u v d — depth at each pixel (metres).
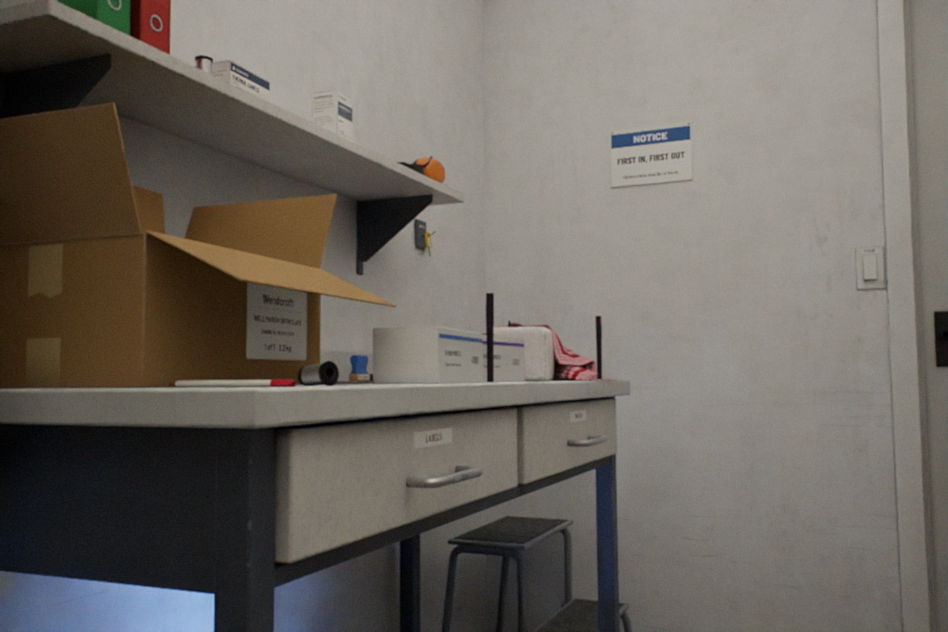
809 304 2.417
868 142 2.383
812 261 2.421
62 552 0.874
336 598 1.949
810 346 2.409
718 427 2.494
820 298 2.407
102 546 0.853
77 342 0.934
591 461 1.763
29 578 1.231
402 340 1.214
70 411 0.834
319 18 1.967
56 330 0.945
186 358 0.966
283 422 0.781
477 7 2.837
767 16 2.510
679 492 2.527
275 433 0.819
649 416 2.575
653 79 2.633
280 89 1.820
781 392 2.432
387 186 1.934
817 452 2.386
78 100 1.158
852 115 2.403
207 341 1.002
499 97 2.834
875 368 2.341
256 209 1.346
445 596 2.294
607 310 2.646
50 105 1.178
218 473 0.797
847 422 2.361
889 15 2.371
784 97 2.478
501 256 2.797
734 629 2.445
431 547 2.394
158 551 0.825
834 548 2.355
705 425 2.509
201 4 1.604
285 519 0.817
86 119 0.896
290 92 1.852
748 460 2.456
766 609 2.414
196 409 0.773
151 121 1.439
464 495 1.178
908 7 2.408
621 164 2.652
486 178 2.835
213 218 1.369
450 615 2.287
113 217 0.917
